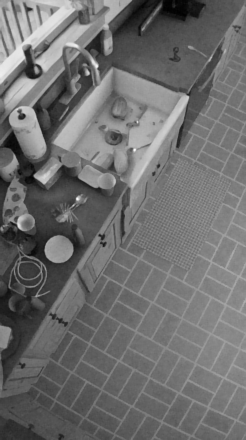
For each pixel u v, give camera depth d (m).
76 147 2.161
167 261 2.585
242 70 3.211
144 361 2.349
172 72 2.030
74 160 1.712
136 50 2.100
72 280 1.784
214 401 2.237
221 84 3.144
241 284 2.513
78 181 1.788
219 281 2.526
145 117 2.227
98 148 2.155
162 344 2.386
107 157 2.029
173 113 1.969
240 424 2.169
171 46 2.111
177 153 2.887
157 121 2.217
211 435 2.153
